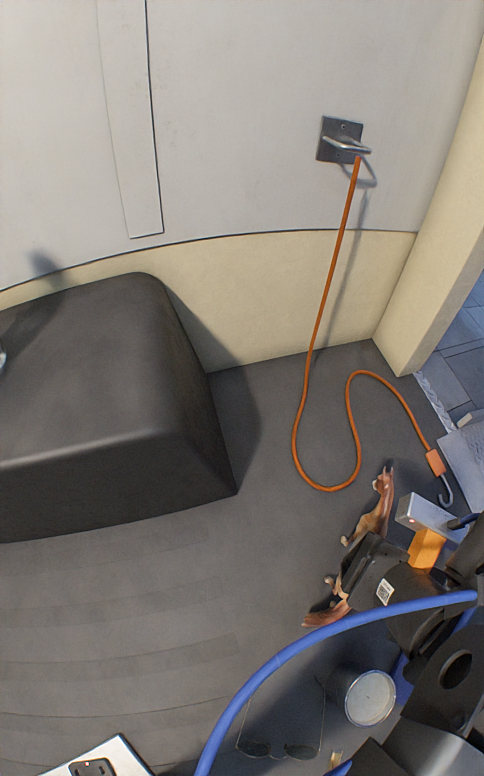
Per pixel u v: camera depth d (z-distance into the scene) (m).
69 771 0.198
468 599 0.127
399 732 0.085
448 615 0.139
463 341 1.640
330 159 0.342
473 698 0.069
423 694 0.099
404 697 0.292
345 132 0.313
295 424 0.574
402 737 0.081
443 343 1.606
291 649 0.128
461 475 0.518
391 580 0.226
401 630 0.173
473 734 0.063
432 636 0.138
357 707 0.254
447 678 0.102
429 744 0.065
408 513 0.239
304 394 0.613
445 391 1.392
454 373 1.472
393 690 0.254
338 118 0.296
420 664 0.140
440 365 1.497
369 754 0.081
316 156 0.337
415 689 0.107
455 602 0.129
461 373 1.475
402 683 0.307
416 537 0.247
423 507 0.242
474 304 1.917
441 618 0.149
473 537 0.173
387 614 0.134
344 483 0.509
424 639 0.147
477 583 0.133
